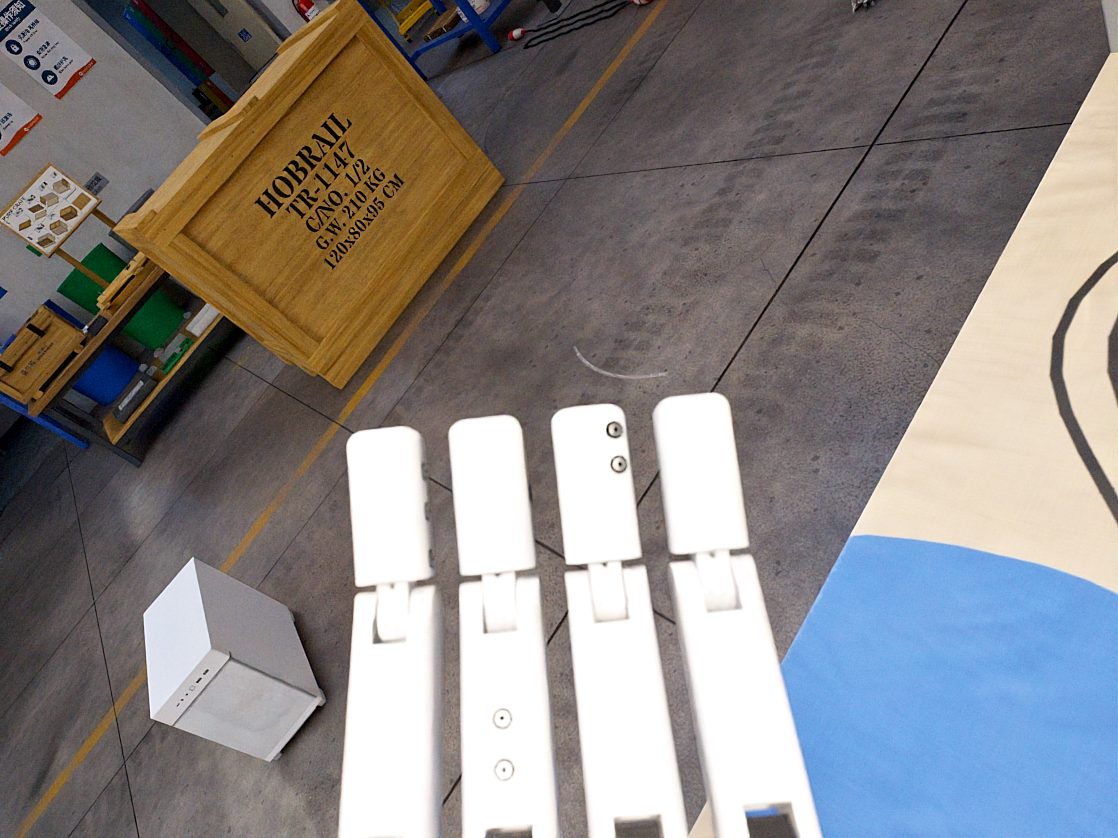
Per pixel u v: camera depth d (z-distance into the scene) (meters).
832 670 0.429
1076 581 0.379
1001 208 1.470
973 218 1.499
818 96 2.114
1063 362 0.451
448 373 2.532
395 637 0.135
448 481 2.137
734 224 2.002
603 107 3.066
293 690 1.821
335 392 3.061
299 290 2.875
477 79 4.613
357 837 0.113
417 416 2.489
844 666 0.426
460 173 3.143
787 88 2.245
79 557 3.929
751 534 1.386
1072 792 0.332
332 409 2.976
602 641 0.126
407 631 0.130
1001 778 0.350
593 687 0.122
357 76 2.839
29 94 5.468
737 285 1.842
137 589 3.146
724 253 1.954
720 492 0.133
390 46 2.866
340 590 2.154
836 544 1.267
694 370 1.756
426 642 0.130
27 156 5.534
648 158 2.544
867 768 0.388
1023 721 0.358
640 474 1.664
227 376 4.196
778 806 0.119
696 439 0.134
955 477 0.450
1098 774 0.330
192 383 4.589
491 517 0.134
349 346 3.020
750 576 0.132
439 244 3.159
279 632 2.034
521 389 2.183
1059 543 0.394
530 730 0.120
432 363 2.655
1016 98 1.622
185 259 2.605
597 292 2.237
